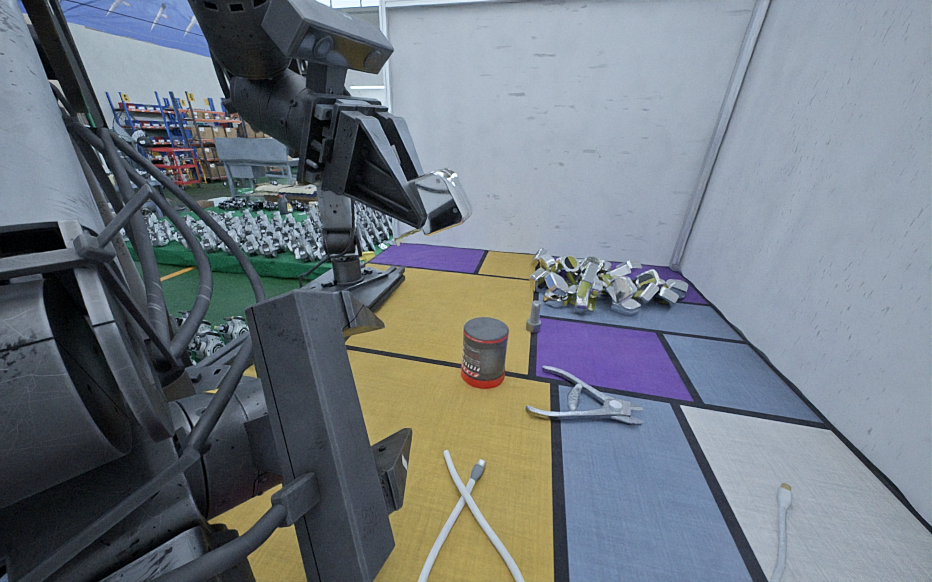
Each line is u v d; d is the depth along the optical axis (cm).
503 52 95.2
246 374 57.5
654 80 90.1
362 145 28.5
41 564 9.6
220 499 15.7
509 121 102.2
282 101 28.9
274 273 316.4
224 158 576.7
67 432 8.1
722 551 34.1
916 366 40.4
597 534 35.4
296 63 32.8
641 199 103.4
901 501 39.2
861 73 52.8
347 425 14.7
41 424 7.8
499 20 92.3
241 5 23.9
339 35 25.4
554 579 31.7
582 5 86.8
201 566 9.4
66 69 19.6
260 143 550.0
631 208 105.1
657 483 40.7
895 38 47.9
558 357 63.5
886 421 42.8
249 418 17.0
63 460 8.4
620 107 94.6
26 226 9.1
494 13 92.0
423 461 42.9
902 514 37.8
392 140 31.3
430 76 102.1
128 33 856.3
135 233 18.6
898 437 41.3
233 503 16.5
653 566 32.8
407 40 99.5
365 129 26.7
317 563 13.8
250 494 17.1
